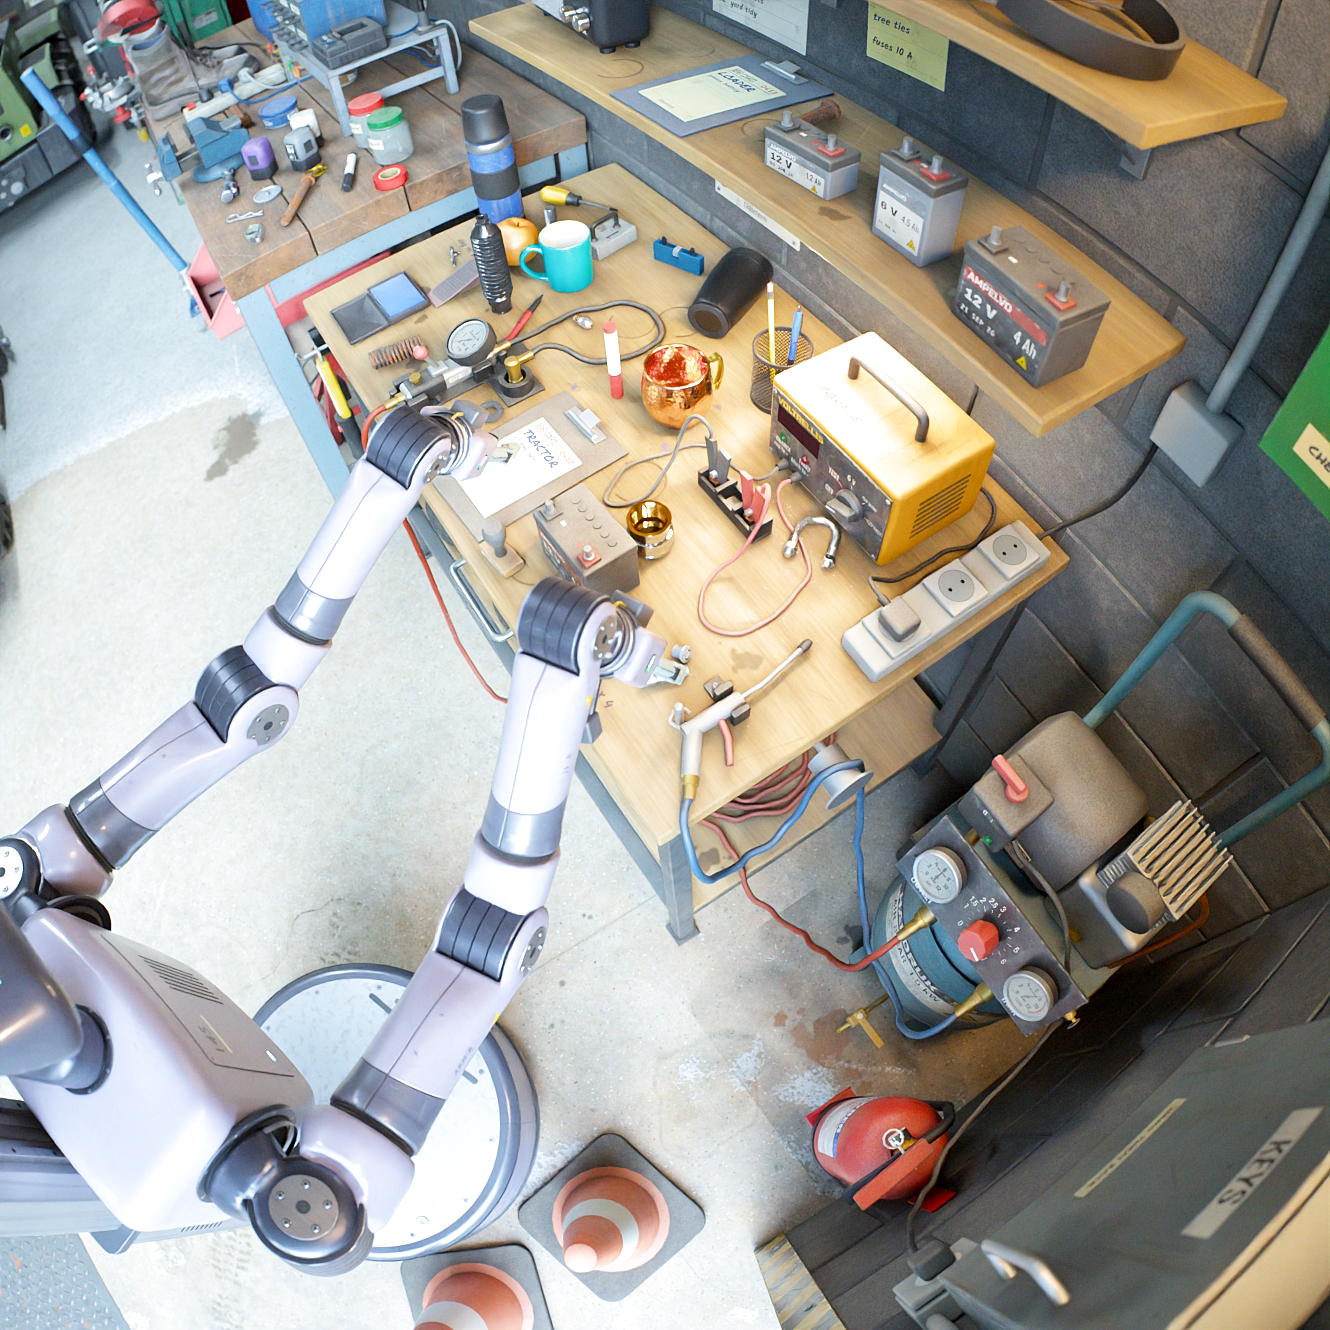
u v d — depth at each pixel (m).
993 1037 1.556
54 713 1.950
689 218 1.438
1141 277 0.758
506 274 1.280
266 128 1.601
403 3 1.908
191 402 2.397
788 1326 0.845
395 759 1.864
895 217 0.764
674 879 1.243
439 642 1.983
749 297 1.260
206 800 1.836
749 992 1.627
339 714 1.915
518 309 1.345
